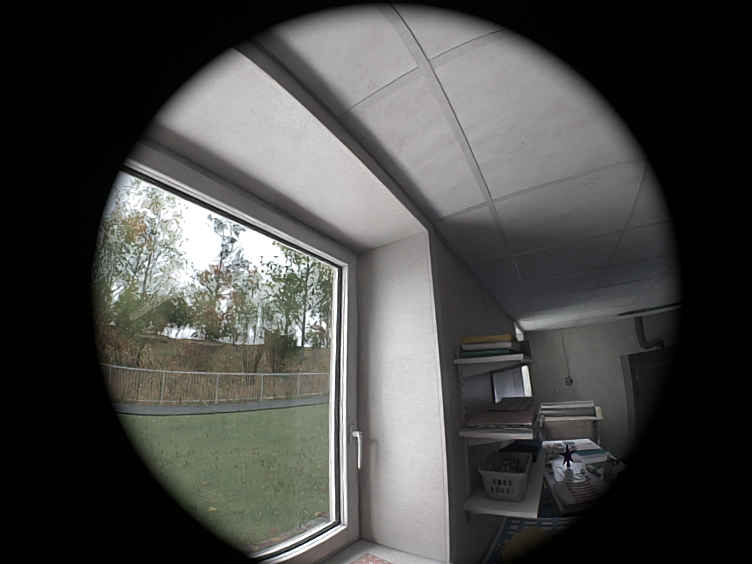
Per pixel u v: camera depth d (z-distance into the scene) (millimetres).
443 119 648
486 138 705
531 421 885
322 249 1020
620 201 956
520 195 954
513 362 1000
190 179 621
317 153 674
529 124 651
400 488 876
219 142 606
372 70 520
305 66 499
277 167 712
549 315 3215
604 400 3804
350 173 754
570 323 3922
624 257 1502
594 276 1841
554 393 4238
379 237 1120
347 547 833
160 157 553
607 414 3723
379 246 1199
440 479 812
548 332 4551
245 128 577
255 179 751
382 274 1153
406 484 869
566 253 1452
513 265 1610
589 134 659
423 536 786
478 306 1701
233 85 466
